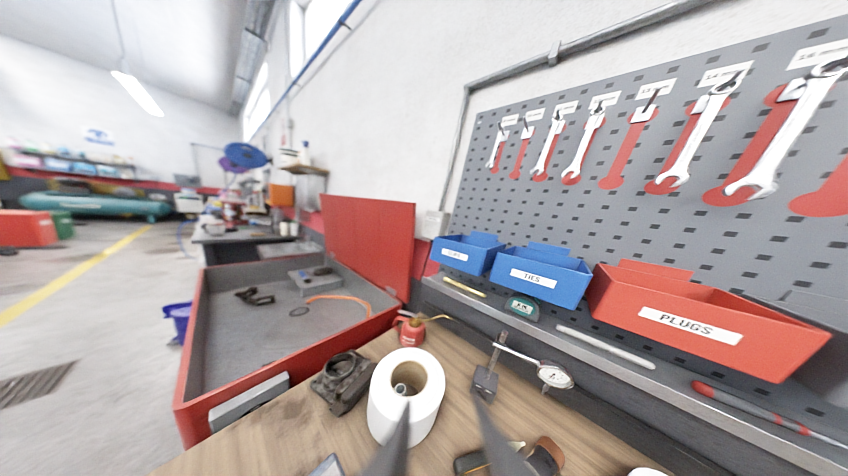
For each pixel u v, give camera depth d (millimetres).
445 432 334
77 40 2597
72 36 2529
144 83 3560
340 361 428
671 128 283
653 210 302
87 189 3286
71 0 1976
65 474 611
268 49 2001
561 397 418
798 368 177
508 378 464
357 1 761
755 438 200
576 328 372
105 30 2339
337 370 404
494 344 381
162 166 4013
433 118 621
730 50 246
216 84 3302
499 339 386
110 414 775
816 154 216
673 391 235
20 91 2850
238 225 1847
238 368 536
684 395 230
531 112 403
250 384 382
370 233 791
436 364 390
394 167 779
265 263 994
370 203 733
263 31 1859
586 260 364
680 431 325
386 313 667
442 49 574
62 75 3025
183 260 2319
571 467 307
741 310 222
